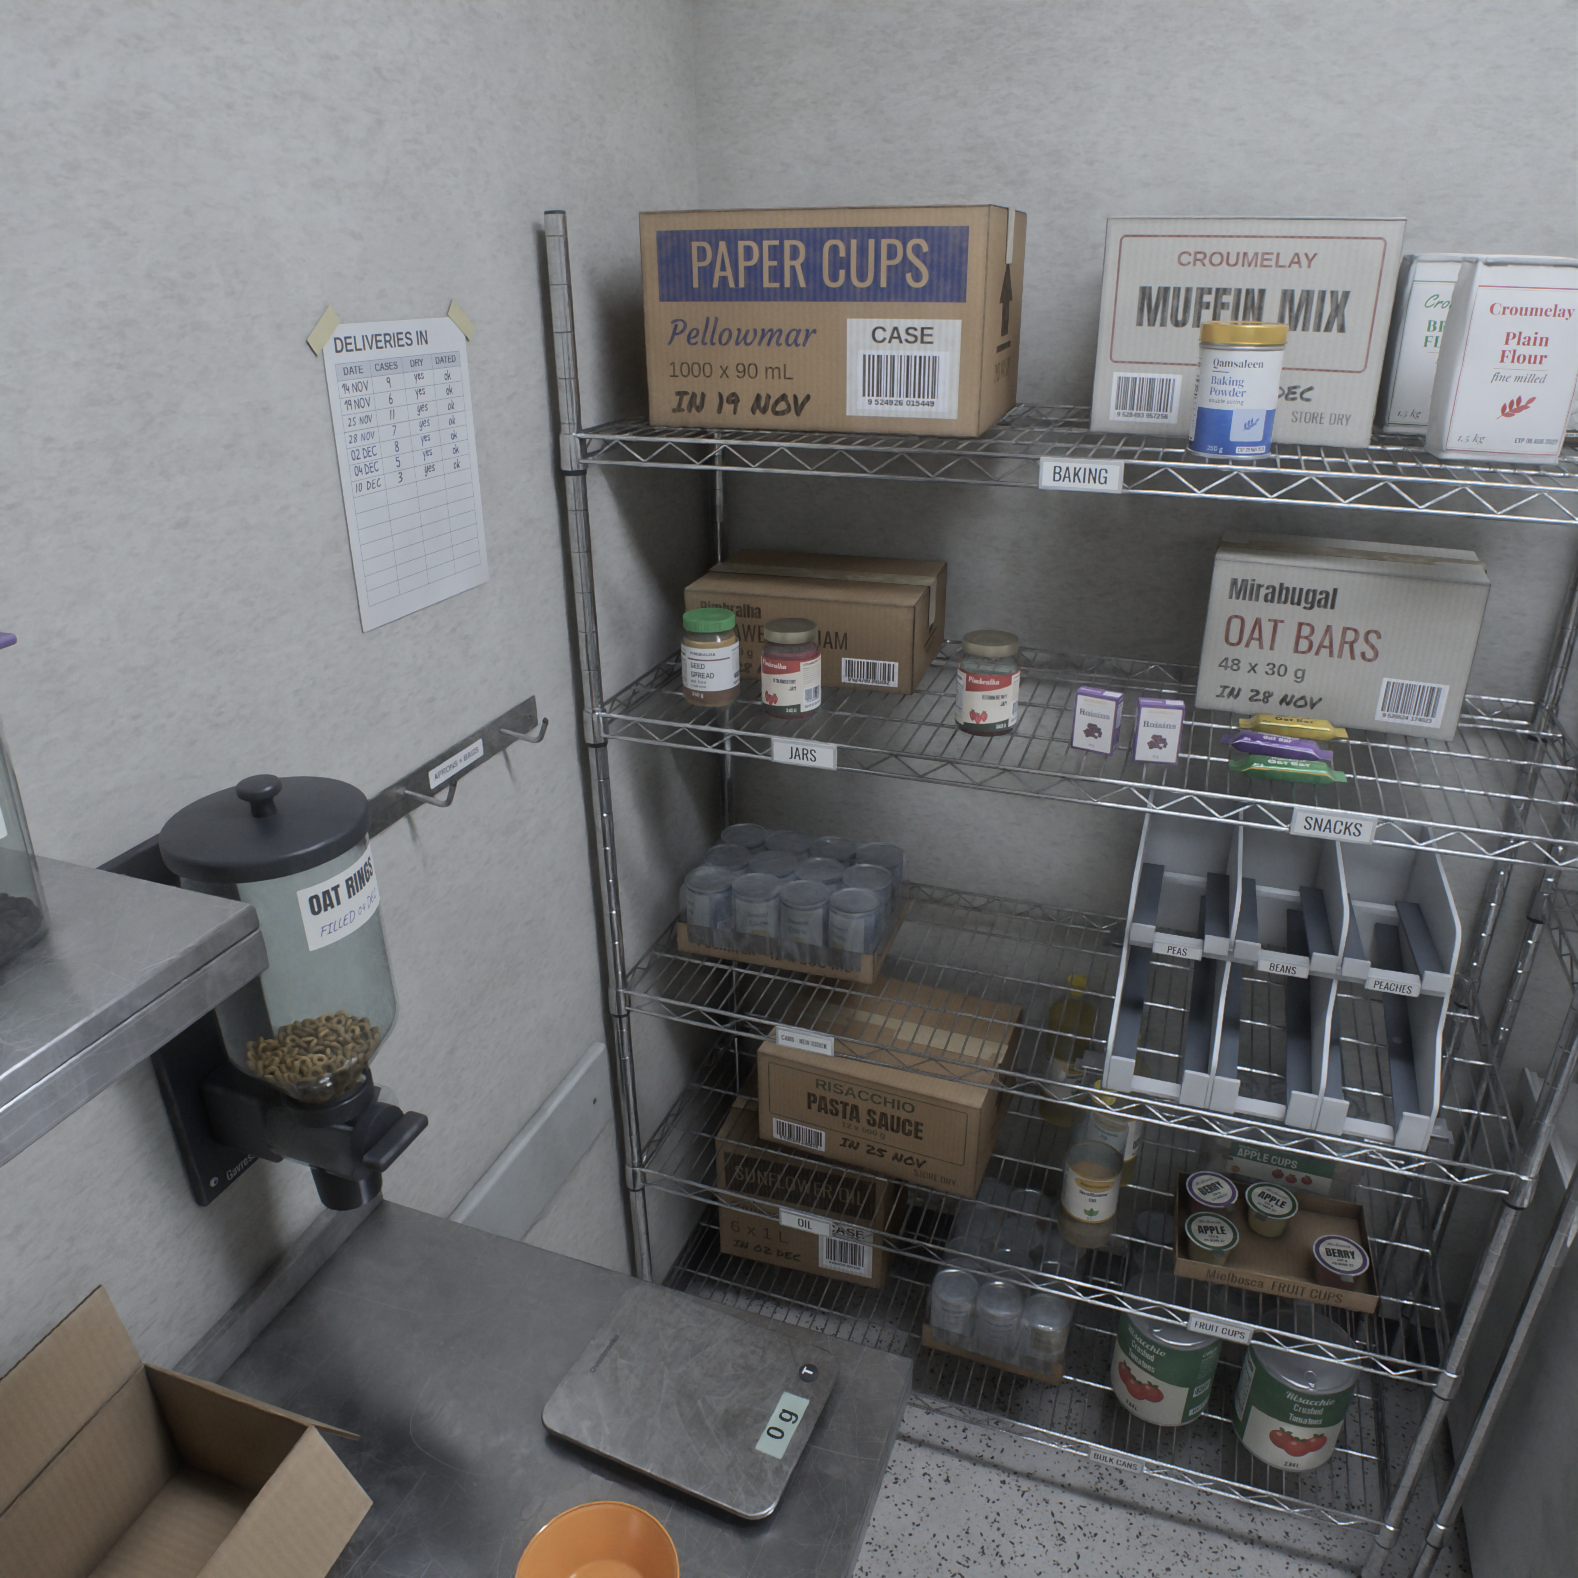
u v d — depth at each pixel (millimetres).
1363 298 1162
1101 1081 1481
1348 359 1189
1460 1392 1771
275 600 996
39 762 802
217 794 884
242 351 920
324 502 1034
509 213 1229
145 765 890
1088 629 1701
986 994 2019
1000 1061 1771
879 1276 1990
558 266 1271
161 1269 968
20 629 774
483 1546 882
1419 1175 1355
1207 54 1362
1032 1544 1752
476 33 1130
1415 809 1639
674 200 1575
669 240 1296
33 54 716
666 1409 975
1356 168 1357
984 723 1388
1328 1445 1660
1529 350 1084
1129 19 1375
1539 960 1661
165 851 803
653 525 1657
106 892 621
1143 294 1242
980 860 1917
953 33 1447
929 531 1724
